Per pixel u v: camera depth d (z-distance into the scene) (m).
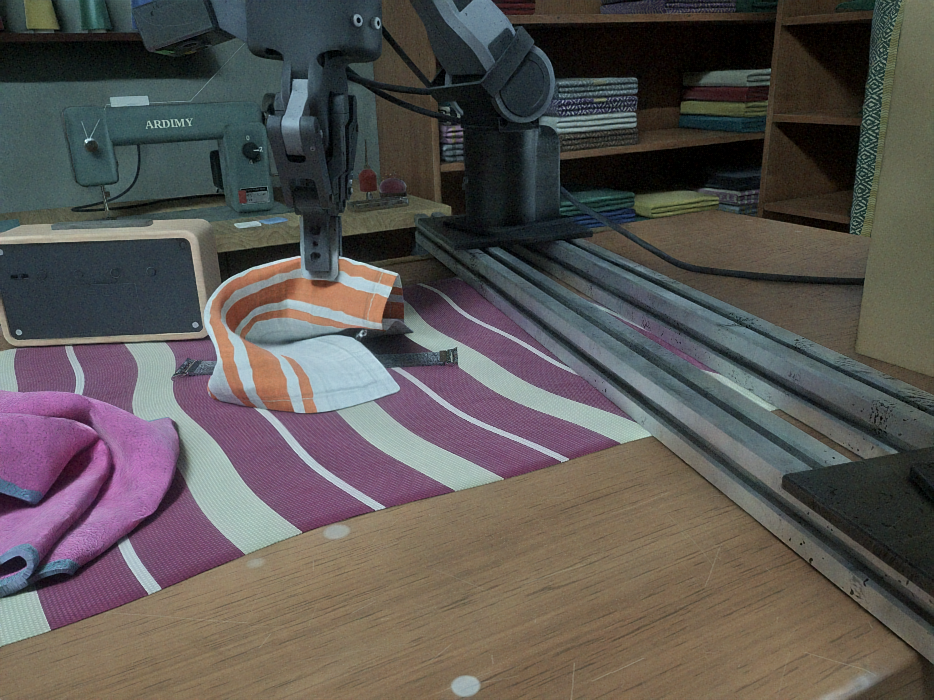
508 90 0.665
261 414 0.442
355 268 0.486
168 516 0.344
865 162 1.713
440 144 2.052
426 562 0.307
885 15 1.662
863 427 0.376
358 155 2.245
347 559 0.311
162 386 0.486
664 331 0.530
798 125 2.442
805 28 2.335
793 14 2.307
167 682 0.252
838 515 0.264
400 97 2.082
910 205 0.455
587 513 0.337
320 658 0.260
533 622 0.273
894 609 0.259
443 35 0.663
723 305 0.503
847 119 2.173
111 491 0.355
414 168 2.089
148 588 0.297
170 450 0.364
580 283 0.648
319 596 0.290
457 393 0.461
